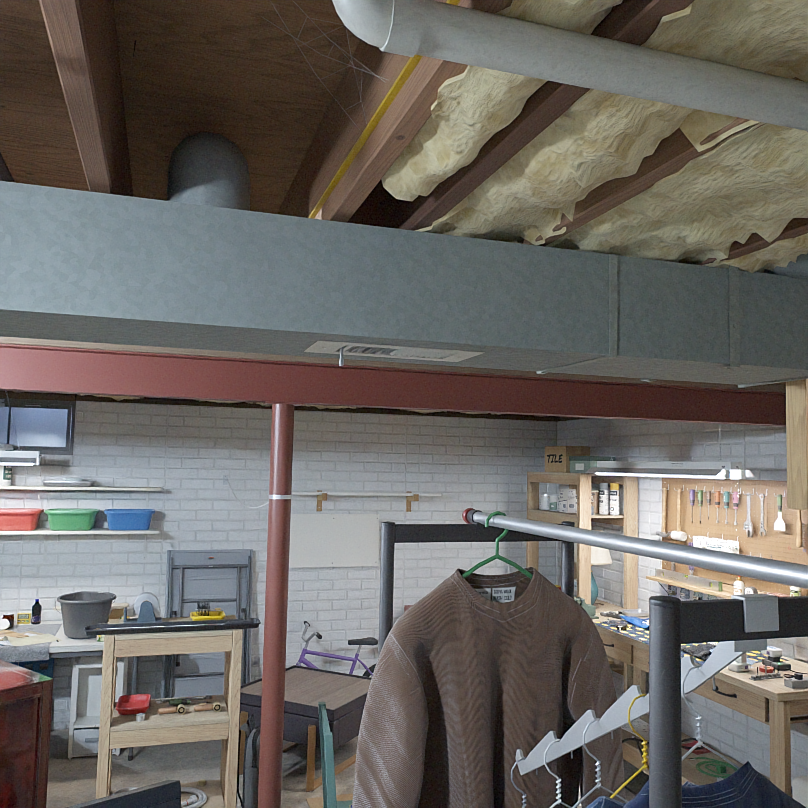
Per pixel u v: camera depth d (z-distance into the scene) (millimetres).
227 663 3290
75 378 2886
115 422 5487
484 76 861
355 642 5608
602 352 1520
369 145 1134
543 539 1693
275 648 3007
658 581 4936
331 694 4704
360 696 4636
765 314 1649
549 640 1551
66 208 1231
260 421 5803
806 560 3959
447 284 1426
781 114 839
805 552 3967
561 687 1558
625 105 928
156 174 1831
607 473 4818
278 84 1382
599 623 4838
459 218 1412
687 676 826
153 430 5563
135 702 3208
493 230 1478
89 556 5378
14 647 4504
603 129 978
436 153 1070
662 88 790
